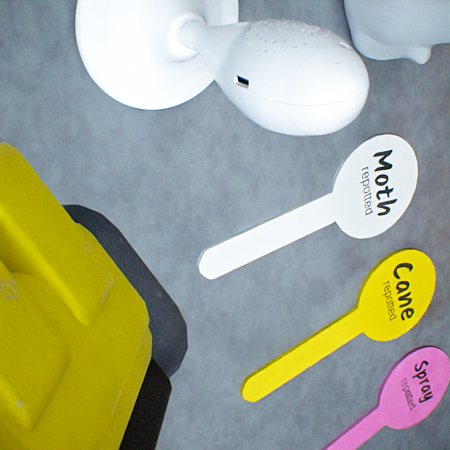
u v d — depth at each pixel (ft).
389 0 1.152
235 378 1.403
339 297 1.460
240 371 1.403
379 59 1.242
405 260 1.501
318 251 1.395
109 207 1.163
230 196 1.262
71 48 1.053
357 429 1.605
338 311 1.471
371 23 1.187
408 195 1.445
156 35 1.031
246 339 1.384
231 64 0.855
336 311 1.469
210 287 1.305
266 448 1.505
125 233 1.191
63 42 1.045
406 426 1.681
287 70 0.798
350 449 1.616
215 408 1.405
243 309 1.357
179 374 1.337
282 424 1.503
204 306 1.313
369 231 1.428
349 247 1.428
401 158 1.404
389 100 1.354
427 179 1.465
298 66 0.794
